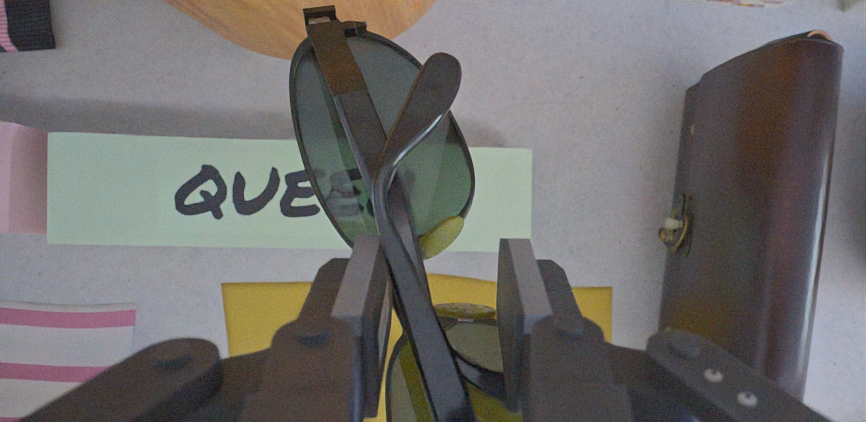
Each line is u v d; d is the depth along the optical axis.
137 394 0.078
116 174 0.324
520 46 0.410
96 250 0.381
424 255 0.146
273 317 0.393
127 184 0.325
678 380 0.091
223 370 0.091
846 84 0.438
